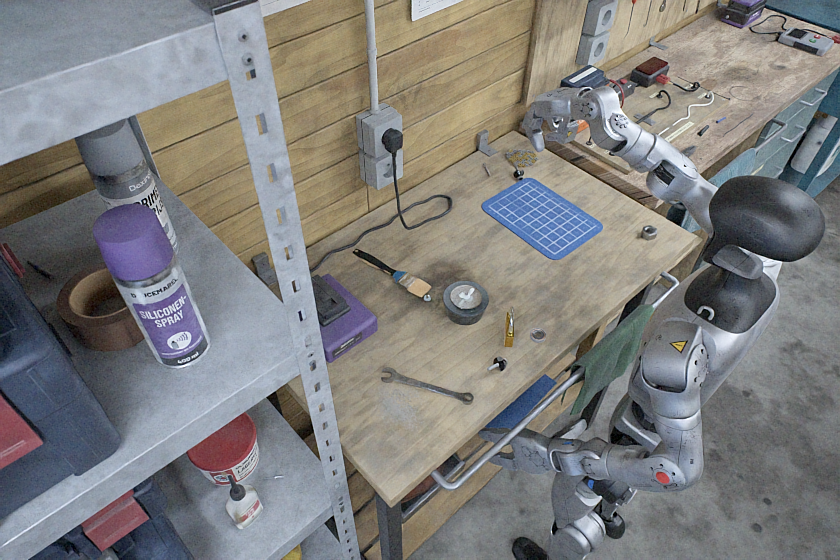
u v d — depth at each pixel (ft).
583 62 5.402
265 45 1.546
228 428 3.498
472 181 4.963
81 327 2.294
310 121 3.840
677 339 2.947
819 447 6.618
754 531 6.017
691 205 3.510
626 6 5.500
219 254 2.762
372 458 3.365
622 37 5.761
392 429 3.482
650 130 5.269
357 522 5.179
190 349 2.310
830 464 6.493
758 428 6.752
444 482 3.445
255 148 1.702
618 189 5.073
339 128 4.045
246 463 3.476
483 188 4.906
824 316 7.811
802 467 6.464
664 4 5.708
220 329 2.482
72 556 2.464
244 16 1.465
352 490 5.360
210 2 1.420
